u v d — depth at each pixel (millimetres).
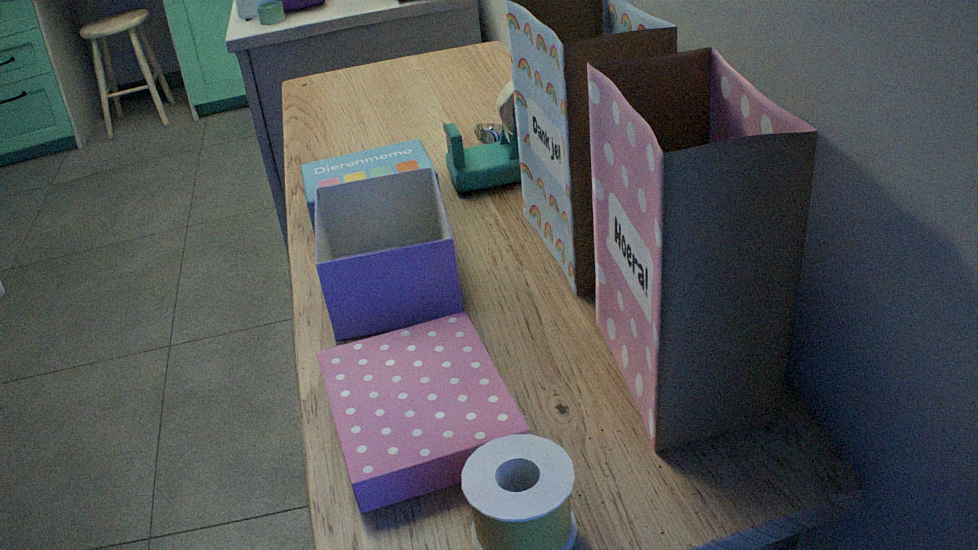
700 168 384
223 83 3035
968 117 322
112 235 2386
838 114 424
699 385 468
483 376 517
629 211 467
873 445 455
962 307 354
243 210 2422
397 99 996
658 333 437
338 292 583
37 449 1612
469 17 1266
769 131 423
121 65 3387
